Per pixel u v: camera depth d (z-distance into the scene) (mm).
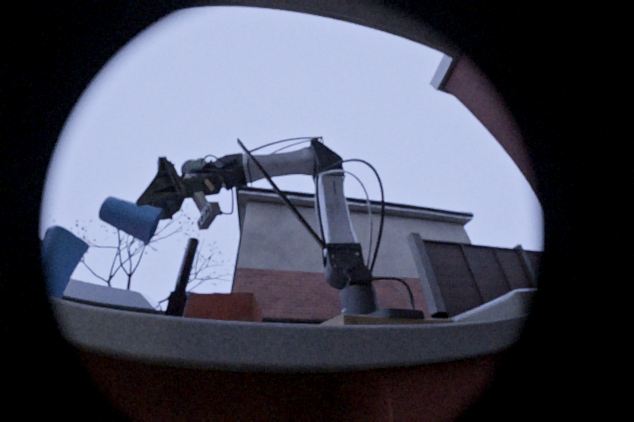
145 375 305
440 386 200
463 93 1632
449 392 197
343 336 201
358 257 373
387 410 188
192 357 173
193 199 497
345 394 287
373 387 220
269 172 559
